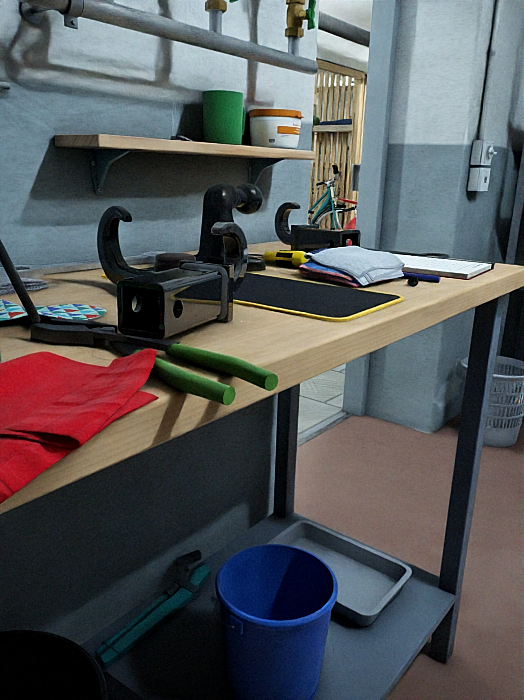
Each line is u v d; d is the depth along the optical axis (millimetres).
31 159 900
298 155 1229
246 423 1468
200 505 1391
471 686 1279
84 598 1162
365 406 2686
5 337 557
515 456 2334
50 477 358
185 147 984
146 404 411
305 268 900
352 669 1083
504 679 1300
